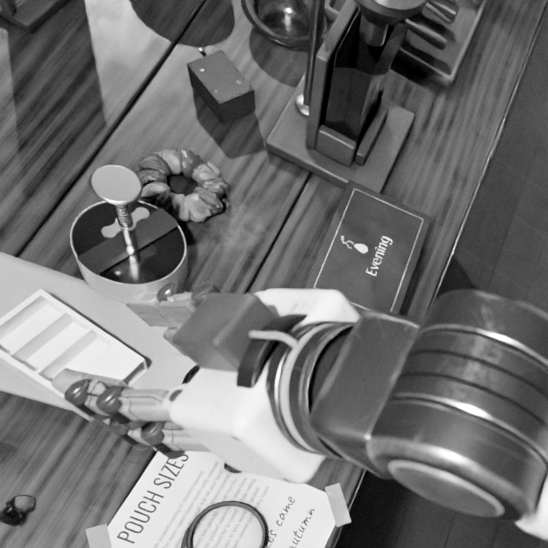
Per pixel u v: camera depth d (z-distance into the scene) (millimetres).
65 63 919
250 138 974
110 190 720
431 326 266
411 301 974
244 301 317
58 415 778
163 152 897
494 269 2169
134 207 834
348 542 1735
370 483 1804
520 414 246
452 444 236
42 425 770
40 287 816
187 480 797
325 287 867
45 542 736
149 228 828
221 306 323
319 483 845
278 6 1064
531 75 2503
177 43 985
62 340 803
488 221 2224
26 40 912
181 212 879
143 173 880
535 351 254
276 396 305
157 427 382
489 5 1221
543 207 2323
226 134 963
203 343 310
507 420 244
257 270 913
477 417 244
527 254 2234
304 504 831
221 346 308
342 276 881
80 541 745
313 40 894
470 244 2169
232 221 923
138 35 968
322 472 851
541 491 261
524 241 2247
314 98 899
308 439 304
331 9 1069
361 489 1791
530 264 2225
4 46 900
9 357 752
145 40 969
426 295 986
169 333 448
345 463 864
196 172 905
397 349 292
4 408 764
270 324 323
